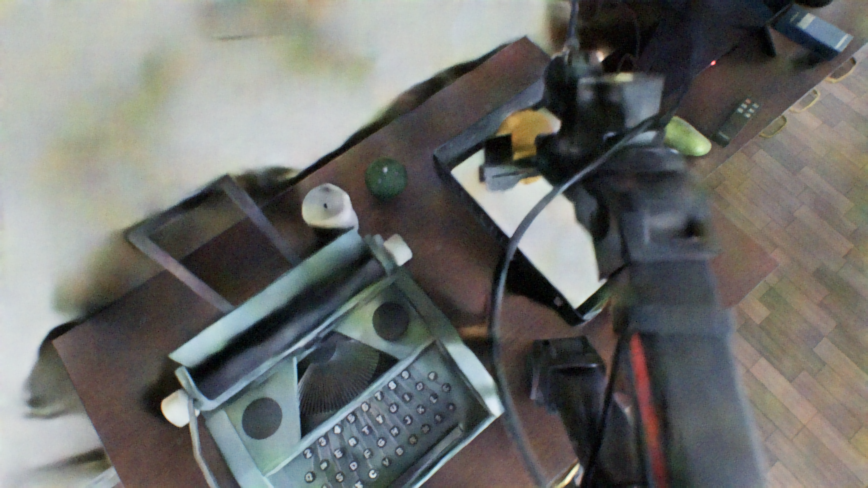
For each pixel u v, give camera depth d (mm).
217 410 546
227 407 540
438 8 677
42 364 717
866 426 1363
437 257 707
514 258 688
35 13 373
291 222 728
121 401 633
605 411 292
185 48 475
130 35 431
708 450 248
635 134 304
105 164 518
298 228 724
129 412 628
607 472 360
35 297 603
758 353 1438
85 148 488
